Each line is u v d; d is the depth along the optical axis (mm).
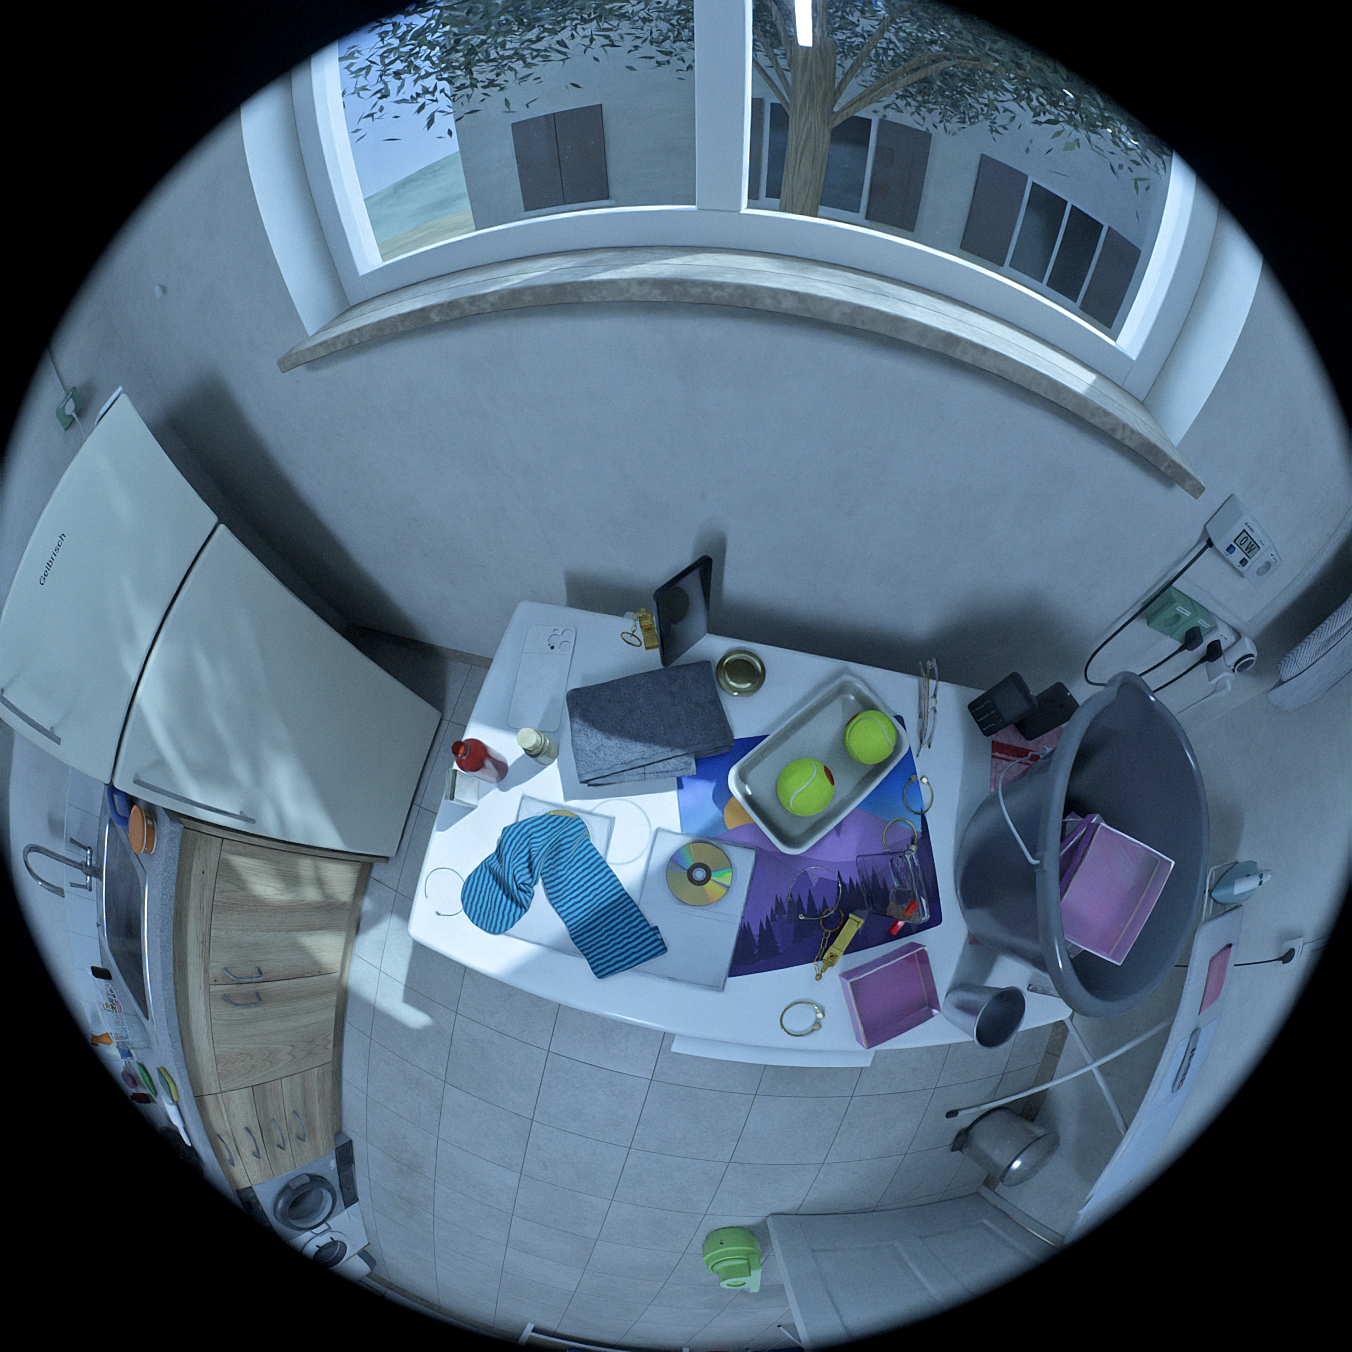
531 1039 959
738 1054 376
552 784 516
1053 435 333
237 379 411
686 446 522
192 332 265
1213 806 540
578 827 465
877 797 499
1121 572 441
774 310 290
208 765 497
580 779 484
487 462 607
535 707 558
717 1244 443
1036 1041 798
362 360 425
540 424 526
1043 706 457
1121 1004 154
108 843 310
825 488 528
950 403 362
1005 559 527
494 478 638
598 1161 729
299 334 360
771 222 302
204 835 490
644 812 501
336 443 588
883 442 439
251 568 574
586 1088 884
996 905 319
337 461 634
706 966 417
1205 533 289
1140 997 148
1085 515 399
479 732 546
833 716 545
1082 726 278
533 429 535
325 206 222
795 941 426
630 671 583
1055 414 310
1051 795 261
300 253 256
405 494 708
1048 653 680
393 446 591
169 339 245
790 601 773
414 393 486
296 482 705
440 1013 971
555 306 363
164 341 240
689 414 476
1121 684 296
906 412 393
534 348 416
